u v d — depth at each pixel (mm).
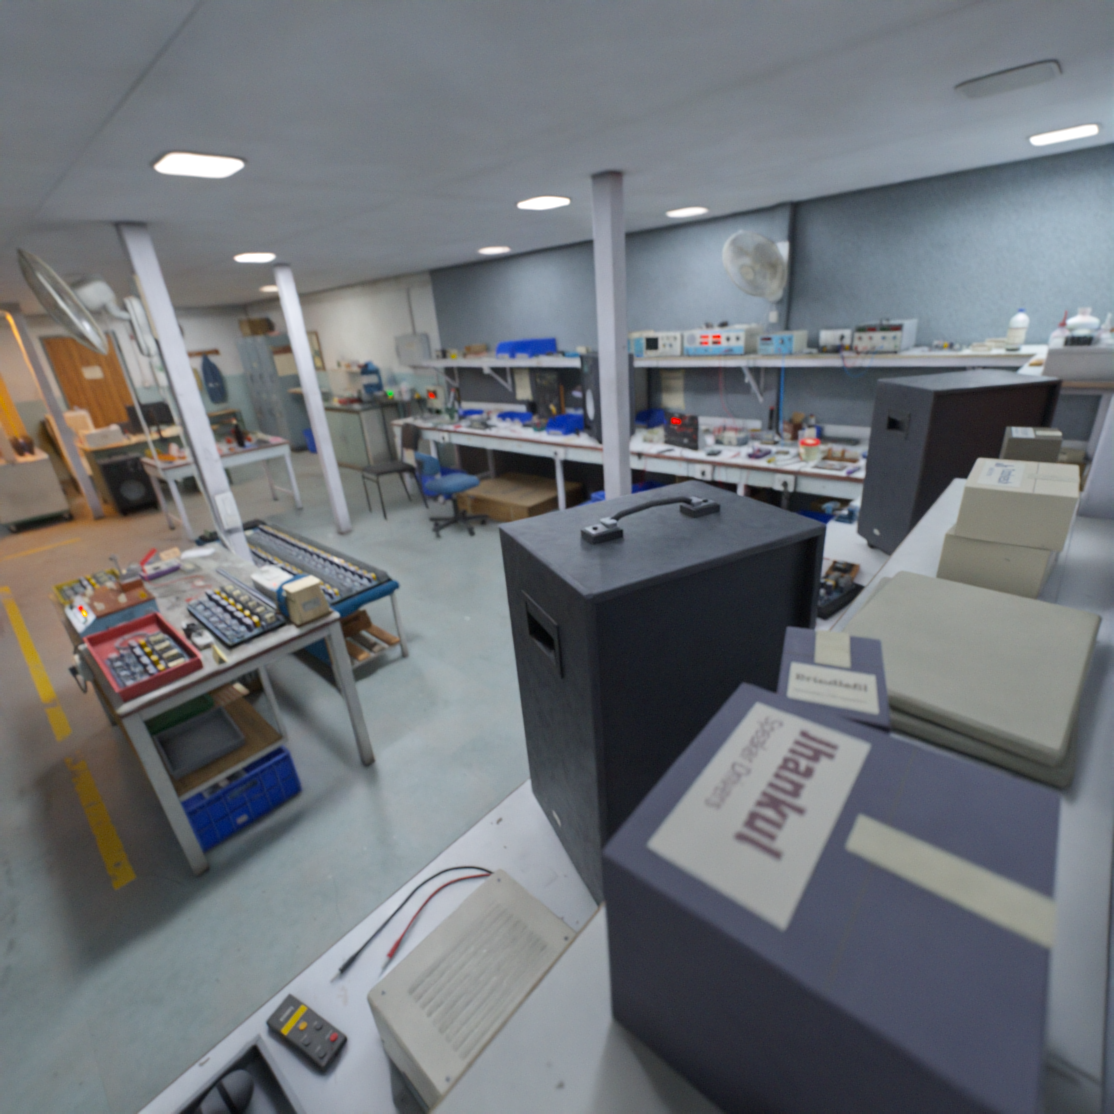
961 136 2297
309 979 923
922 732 514
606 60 1292
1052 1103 286
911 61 1458
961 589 689
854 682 406
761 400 4199
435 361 6051
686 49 1272
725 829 288
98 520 6520
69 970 1798
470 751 2559
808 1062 235
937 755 322
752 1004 245
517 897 882
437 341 6505
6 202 2033
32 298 5510
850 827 284
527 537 886
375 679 3140
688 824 292
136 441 6772
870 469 2134
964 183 3061
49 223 2418
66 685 3340
